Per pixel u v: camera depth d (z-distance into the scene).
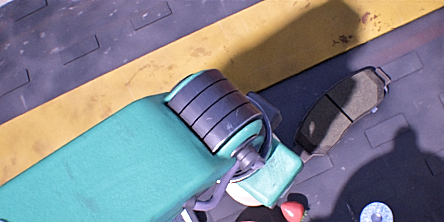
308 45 0.766
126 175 0.361
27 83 0.801
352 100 0.733
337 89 0.737
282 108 0.758
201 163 0.382
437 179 0.722
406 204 0.719
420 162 0.728
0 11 0.872
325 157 0.739
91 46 0.804
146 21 0.804
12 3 0.874
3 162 0.770
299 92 0.761
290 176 0.512
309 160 0.740
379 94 0.733
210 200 0.394
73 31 0.824
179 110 0.403
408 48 0.760
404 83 0.751
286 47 0.768
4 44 0.841
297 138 0.732
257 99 0.533
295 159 0.512
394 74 0.753
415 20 0.767
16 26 0.851
